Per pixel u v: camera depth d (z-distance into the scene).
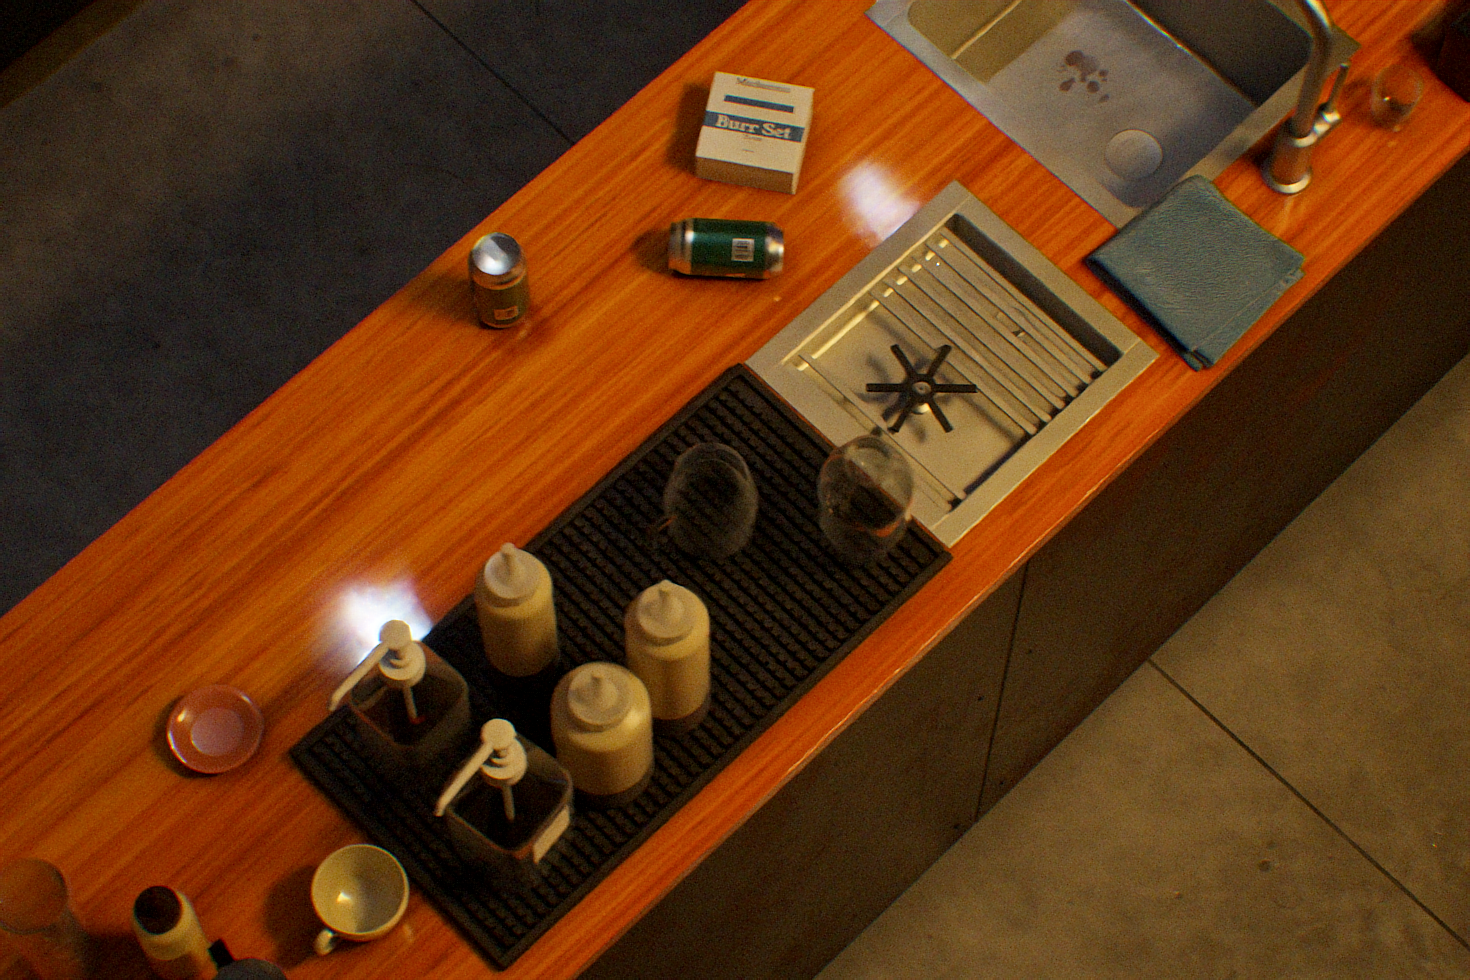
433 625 3.307
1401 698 4.312
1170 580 4.100
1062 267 3.481
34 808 3.225
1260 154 3.540
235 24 4.735
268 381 4.497
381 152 4.648
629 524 3.349
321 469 3.379
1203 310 3.436
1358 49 3.594
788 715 3.269
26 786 3.234
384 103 4.681
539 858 3.129
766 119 3.502
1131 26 3.824
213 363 4.508
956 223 3.527
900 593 3.311
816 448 3.386
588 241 3.491
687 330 3.447
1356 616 4.360
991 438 3.440
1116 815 4.243
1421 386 4.437
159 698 3.273
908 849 4.042
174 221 4.600
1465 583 4.380
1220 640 4.344
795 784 3.424
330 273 4.567
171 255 4.577
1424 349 4.284
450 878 3.192
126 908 3.183
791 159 3.482
